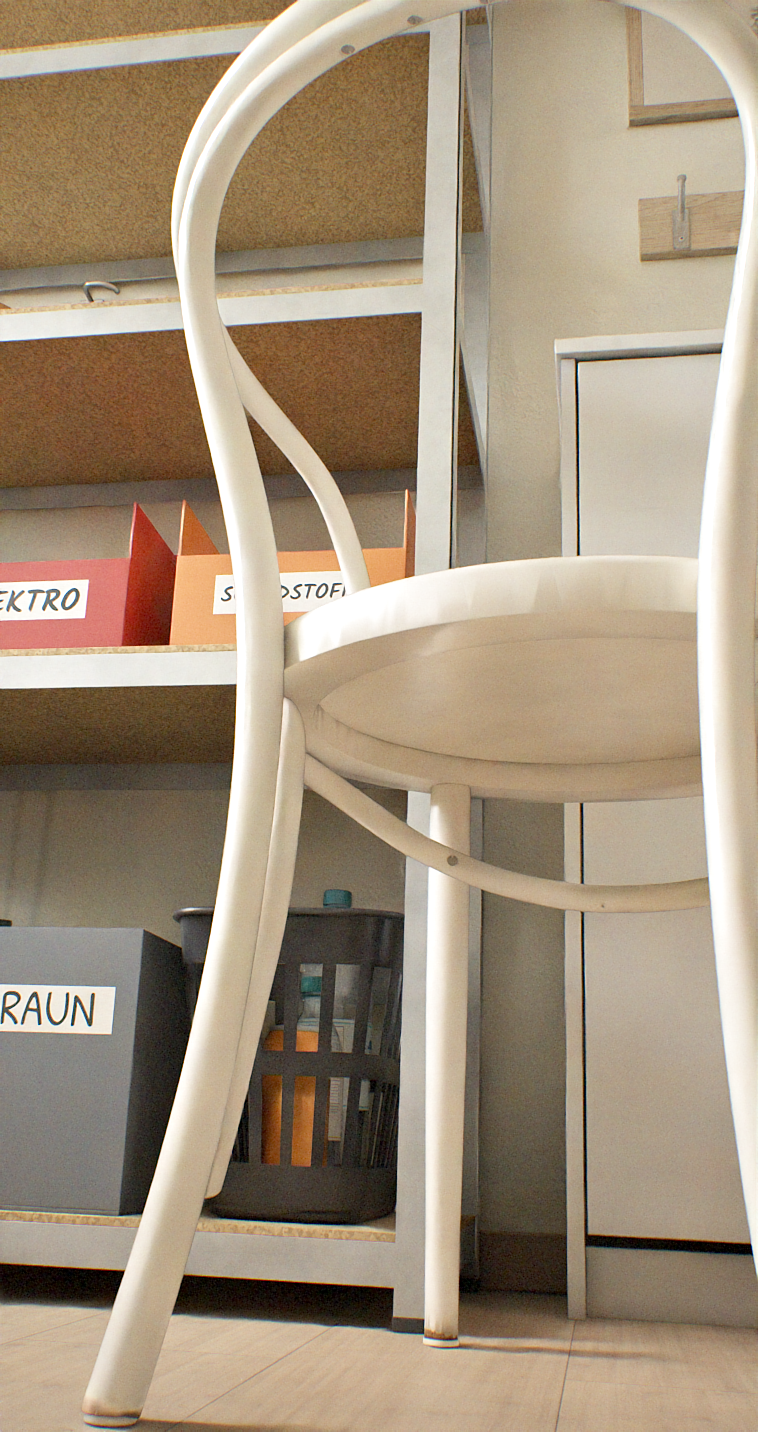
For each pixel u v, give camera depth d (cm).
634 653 86.5
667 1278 125.2
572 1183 126.4
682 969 130.5
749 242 73.1
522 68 197.2
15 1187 119.9
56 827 173.7
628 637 76.8
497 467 178.1
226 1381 83.6
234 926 77.6
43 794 175.4
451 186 142.4
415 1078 115.1
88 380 160.4
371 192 180.3
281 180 178.8
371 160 174.5
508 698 96.7
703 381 149.2
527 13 200.1
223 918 77.9
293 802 83.5
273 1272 112.5
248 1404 76.6
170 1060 132.2
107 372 158.5
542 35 198.4
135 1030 122.4
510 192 191.0
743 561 70.7
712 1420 78.0
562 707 98.4
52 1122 121.1
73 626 137.3
